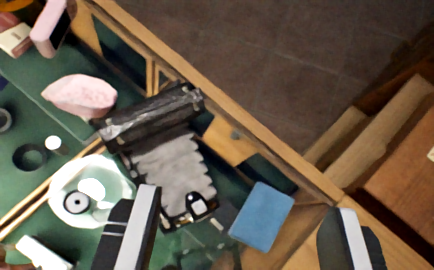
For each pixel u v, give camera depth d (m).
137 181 0.573
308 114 1.671
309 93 1.697
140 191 0.125
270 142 0.641
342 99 1.712
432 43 1.289
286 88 1.687
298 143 1.631
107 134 0.381
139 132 0.399
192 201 0.448
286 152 0.641
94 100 0.560
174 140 0.459
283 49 1.734
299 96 1.687
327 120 1.676
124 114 0.398
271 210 0.599
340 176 1.113
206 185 0.482
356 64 1.767
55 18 0.579
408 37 1.846
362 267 0.112
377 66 1.780
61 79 0.568
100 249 0.112
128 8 1.676
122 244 0.109
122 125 0.385
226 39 1.706
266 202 0.601
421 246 0.716
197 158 0.472
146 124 0.399
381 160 0.703
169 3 1.711
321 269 0.133
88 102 0.562
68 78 0.560
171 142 0.459
